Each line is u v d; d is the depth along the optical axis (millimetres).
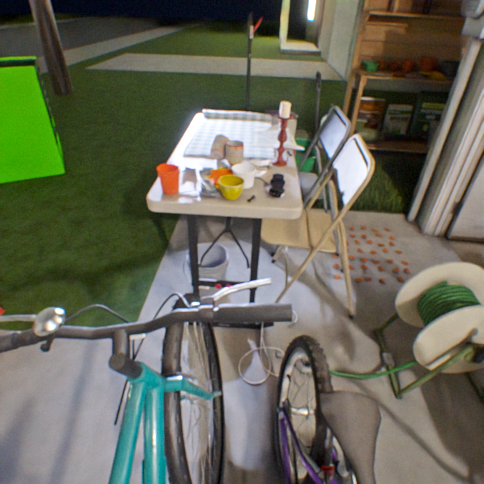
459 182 2183
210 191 1303
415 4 3113
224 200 1286
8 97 2597
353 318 1782
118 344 569
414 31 3243
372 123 3476
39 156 2928
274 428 1276
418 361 1352
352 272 2089
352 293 1937
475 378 1481
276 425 1269
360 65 3455
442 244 2357
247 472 1175
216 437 1214
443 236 2453
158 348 1588
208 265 1970
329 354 1594
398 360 1576
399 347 1637
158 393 682
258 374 1496
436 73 3088
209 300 592
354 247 2305
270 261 2150
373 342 1658
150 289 1907
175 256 2157
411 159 3690
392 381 1468
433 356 1328
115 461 539
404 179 3181
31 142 2841
